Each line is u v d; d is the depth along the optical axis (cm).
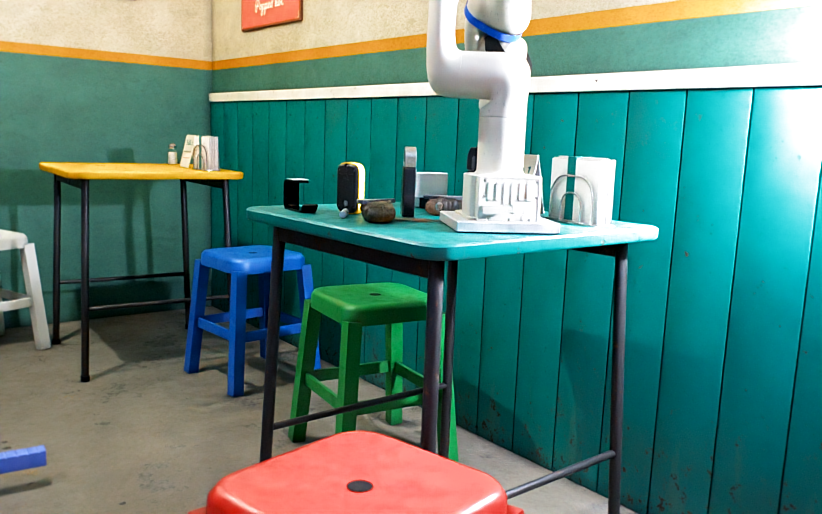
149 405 238.6
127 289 349.4
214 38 354.1
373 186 258.4
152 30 338.9
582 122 186.0
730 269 158.1
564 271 193.9
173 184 355.2
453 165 225.0
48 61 314.9
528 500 185.5
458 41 221.0
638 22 172.7
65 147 324.0
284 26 301.3
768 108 149.5
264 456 160.0
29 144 315.3
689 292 166.1
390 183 250.5
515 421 211.9
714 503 164.9
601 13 180.6
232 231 350.5
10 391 246.1
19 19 306.2
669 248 169.2
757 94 151.0
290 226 138.2
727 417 161.0
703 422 165.6
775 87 148.1
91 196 333.5
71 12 317.6
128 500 177.6
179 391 252.4
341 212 138.8
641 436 178.7
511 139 127.6
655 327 173.6
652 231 143.5
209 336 320.7
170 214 356.5
